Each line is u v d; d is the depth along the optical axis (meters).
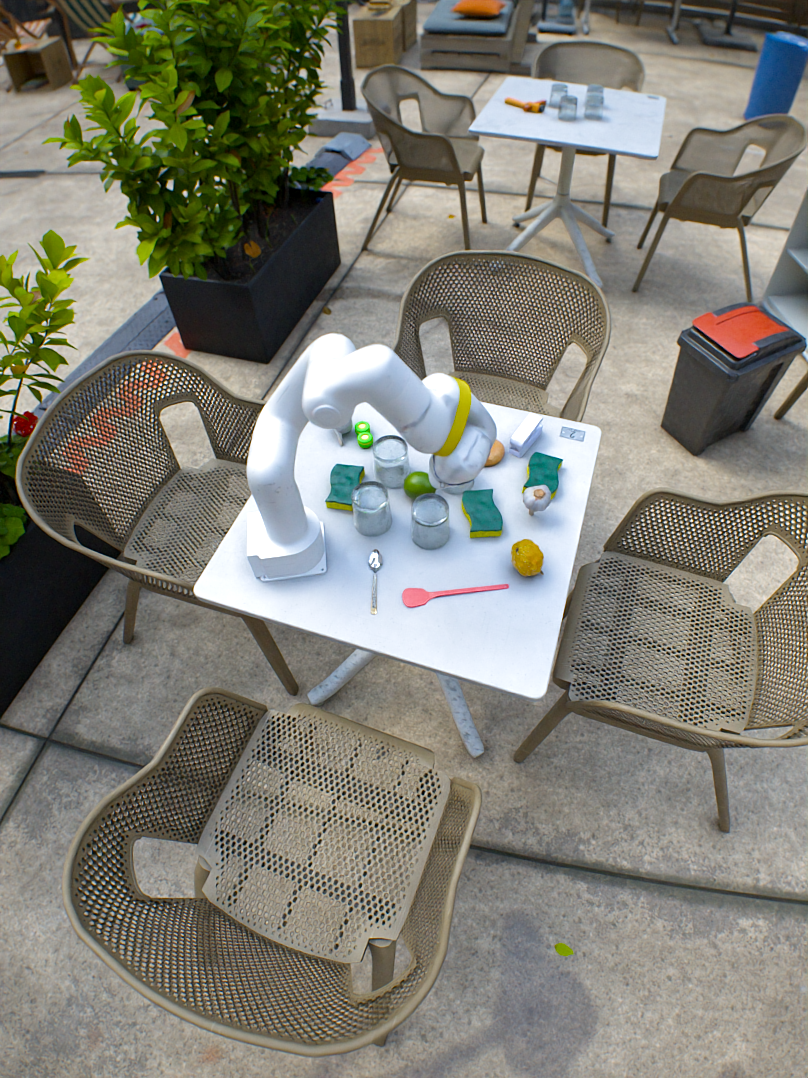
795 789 1.648
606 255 3.284
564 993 1.383
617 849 1.577
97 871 0.934
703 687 1.375
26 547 1.744
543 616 1.161
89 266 3.338
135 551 1.619
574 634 1.461
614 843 1.587
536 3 6.951
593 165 3.983
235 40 1.991
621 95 2.829
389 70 2.969
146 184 1.944
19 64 5.435
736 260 3.269
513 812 1.641
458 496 1.337
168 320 2.950
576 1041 1.320
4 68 6.269
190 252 2.155
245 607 1.182
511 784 1.685
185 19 1.737
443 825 1.205
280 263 2.647
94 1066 1.276
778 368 2.196
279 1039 0.726
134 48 1.799
